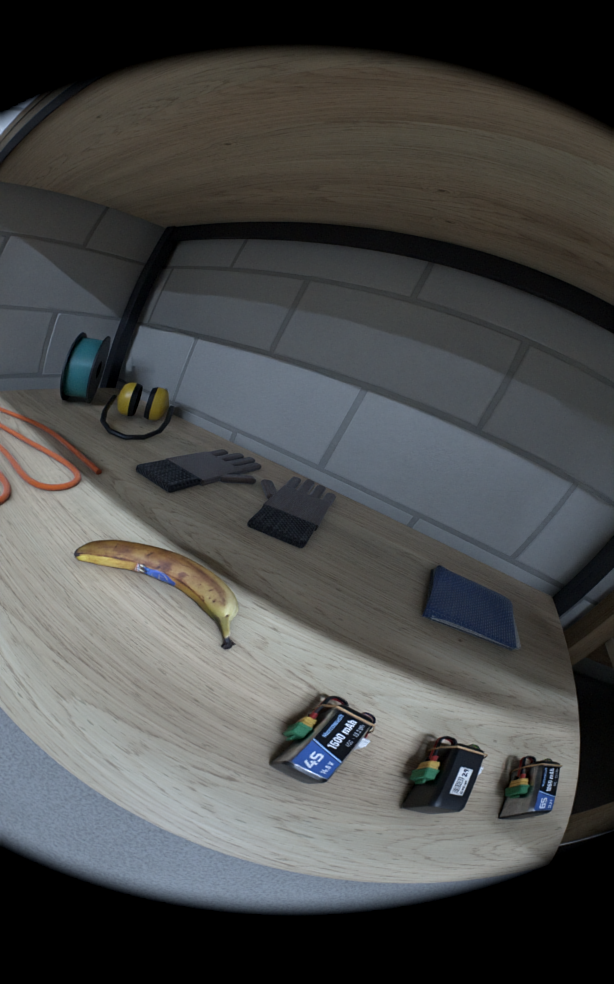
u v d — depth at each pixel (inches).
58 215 14.50
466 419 20.38
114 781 3.25
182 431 27.11
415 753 6.10
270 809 3.58
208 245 24.85
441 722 7.53
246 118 4.55
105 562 10.18
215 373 28.51
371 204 12.92
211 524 15.73
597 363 14.62
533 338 16.41
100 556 10.03
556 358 16.09
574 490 17.84
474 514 21.80
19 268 16.46
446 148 4.78
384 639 11.51
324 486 25.64
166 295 28.78
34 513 11.31
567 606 17.39
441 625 13.23
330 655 10.03
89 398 25.17
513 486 20.00
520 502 19.99
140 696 6.27
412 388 21.48
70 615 7.87
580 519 17.91
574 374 15.79
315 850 2.06
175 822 2.49
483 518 21.55
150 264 25.92
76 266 21.27
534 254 11.33
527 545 20.34
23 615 6.94
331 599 13.17
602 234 5.64
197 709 6.50
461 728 7.24
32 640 6.33
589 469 16.91
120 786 3.16
